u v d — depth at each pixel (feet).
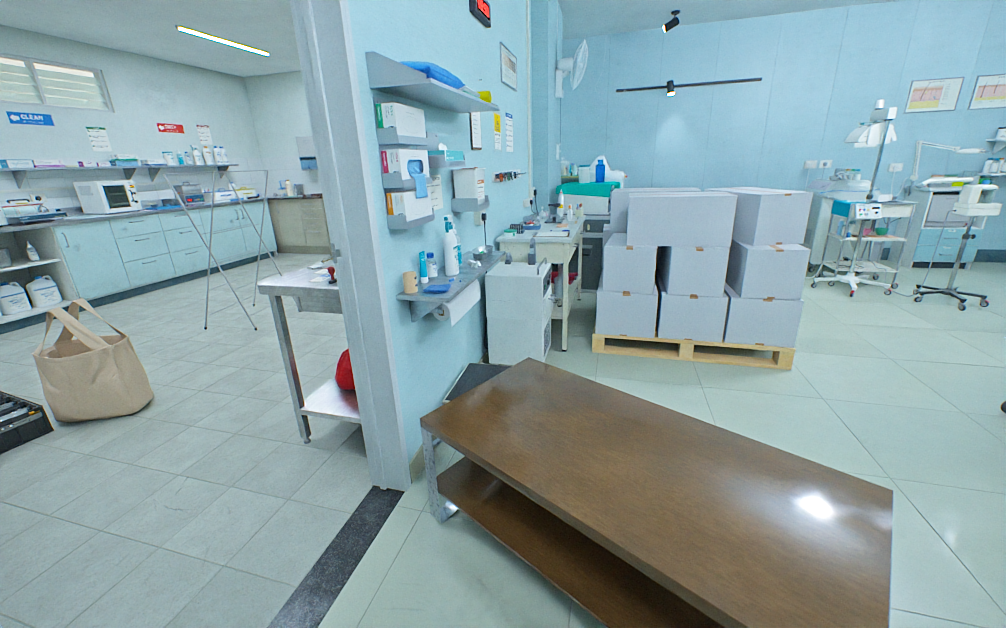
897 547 4.487
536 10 11.240
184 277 16.758
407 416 5.478
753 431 6.445
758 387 7.647
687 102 16.131
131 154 15.748
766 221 7.879
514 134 10.235
